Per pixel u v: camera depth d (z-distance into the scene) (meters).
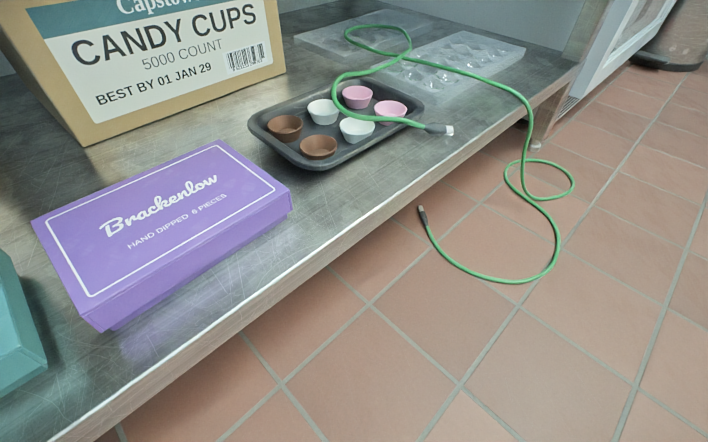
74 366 0.216
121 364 0.218
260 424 0.368
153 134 0.407
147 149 0.385
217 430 0.363
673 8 1.010
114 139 0.398
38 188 0.334
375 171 0.366
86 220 0.258
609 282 0.510
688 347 0.440
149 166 0.363
